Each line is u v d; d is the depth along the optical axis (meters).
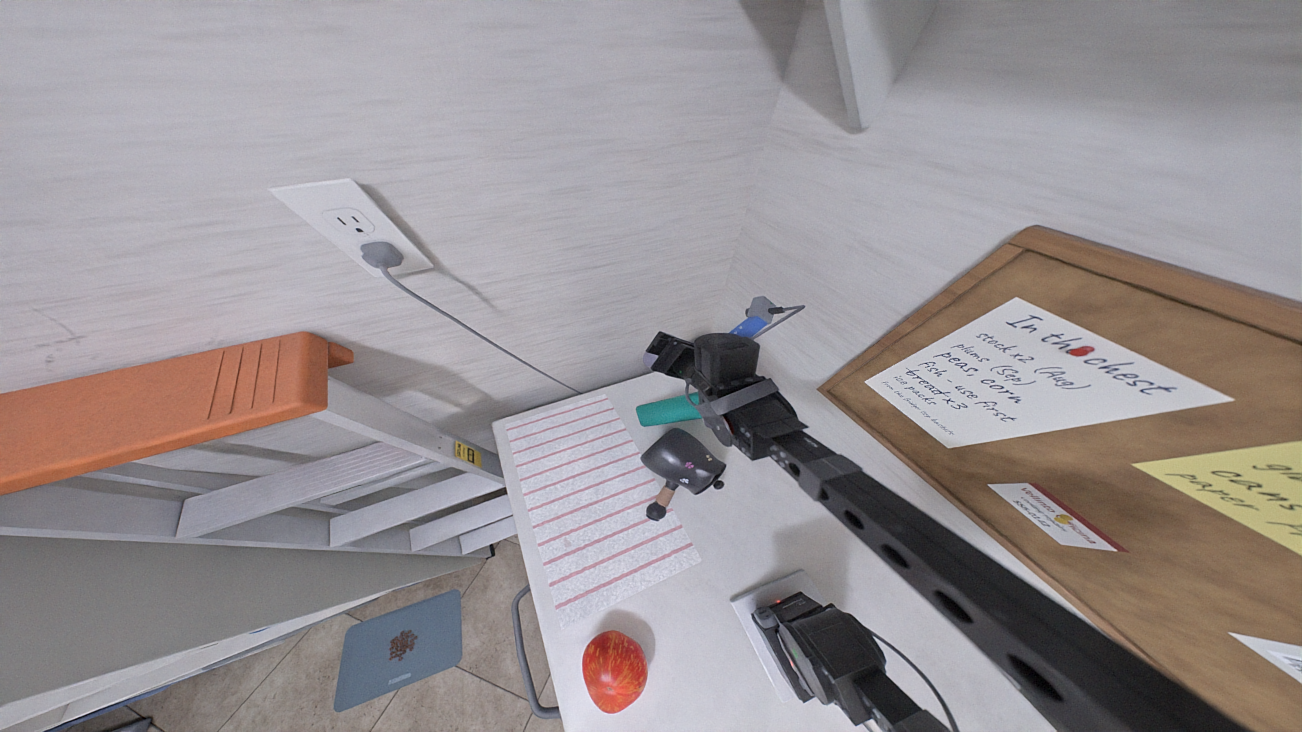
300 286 0.341
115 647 0.388
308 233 0.302
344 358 0.417
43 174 0.215
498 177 0.320
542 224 0.383
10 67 0.179
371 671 0.958
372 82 0.233
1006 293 0.257
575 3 0.236
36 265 0.252
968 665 0.410
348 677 0.949
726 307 0.691
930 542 0.146
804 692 0.344
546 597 0.464
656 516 0.506
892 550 0.168
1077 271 0.218
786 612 0.407
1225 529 0.216
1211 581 0.235
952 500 0.398
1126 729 0.087
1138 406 0.223
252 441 0.533
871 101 0.267
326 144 0.253
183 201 0.251
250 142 0.237
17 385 0.324
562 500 0.557
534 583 0.477
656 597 0.463
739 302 0.635
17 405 0.309
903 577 0.153
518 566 1.145
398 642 1.002
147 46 0.188
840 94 0.299
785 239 0.447
